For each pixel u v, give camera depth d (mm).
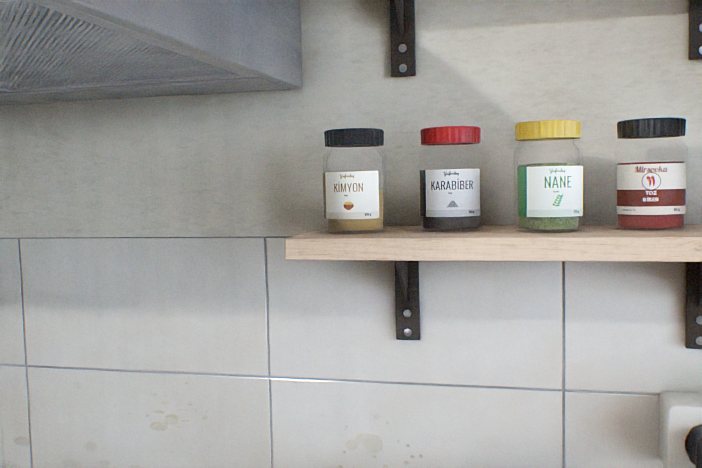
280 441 778
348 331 750
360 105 728
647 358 681
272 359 773
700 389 672
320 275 752
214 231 777
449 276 720
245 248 770
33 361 845
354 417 755
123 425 823
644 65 662
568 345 698
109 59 570
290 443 775
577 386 699
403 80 716
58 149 815
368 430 753
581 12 671
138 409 816
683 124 586
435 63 707
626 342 685
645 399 684
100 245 812
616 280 683
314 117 741
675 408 636
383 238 578
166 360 803
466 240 562
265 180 759
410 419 741
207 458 800
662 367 679
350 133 617
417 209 722
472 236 572
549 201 580
